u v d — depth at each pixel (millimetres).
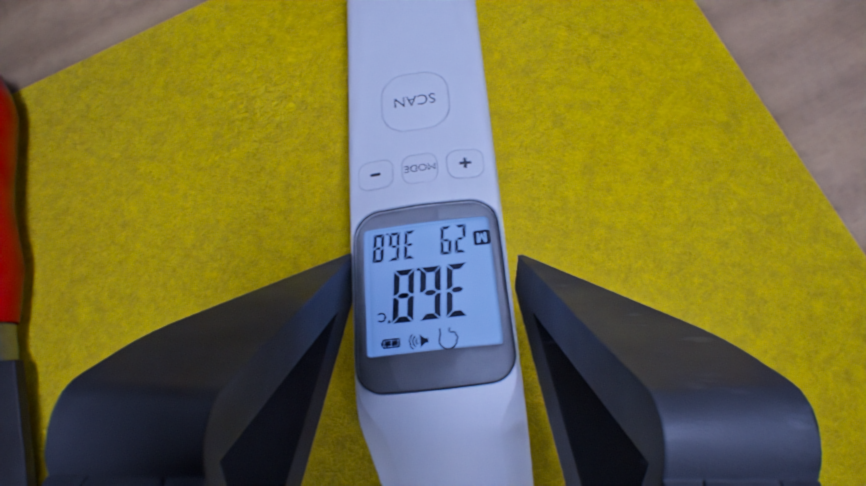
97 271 191
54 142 204
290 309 103
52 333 188
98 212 196
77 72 209
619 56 187
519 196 181
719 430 70
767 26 188
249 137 196
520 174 182
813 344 162
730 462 70
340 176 189
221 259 187
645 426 75
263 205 190
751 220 171
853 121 178
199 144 197
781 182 172
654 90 183
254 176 192
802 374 160
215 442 73
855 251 166
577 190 179
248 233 188
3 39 221
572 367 120
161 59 207
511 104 188
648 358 83
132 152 200
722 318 166
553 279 122
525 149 184
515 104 187
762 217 171
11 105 194
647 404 74
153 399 72
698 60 184
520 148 184
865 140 176
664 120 181
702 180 175
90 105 206
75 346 186
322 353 122
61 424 70
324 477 169
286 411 112
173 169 196
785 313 164
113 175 198
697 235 172
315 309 113
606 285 172
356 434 170
